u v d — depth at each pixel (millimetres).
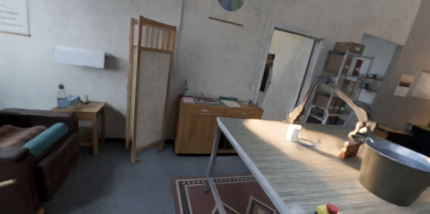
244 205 1813
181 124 2298
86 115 2015
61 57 1966
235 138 1307
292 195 812
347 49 2758
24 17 1880
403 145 3569
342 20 2890
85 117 2019
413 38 3391
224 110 2391
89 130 2334
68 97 2110
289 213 723
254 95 2902
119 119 2489
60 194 1585
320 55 2979
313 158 1200
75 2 1955
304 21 2725
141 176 1979
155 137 2351
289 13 2623
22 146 1324
